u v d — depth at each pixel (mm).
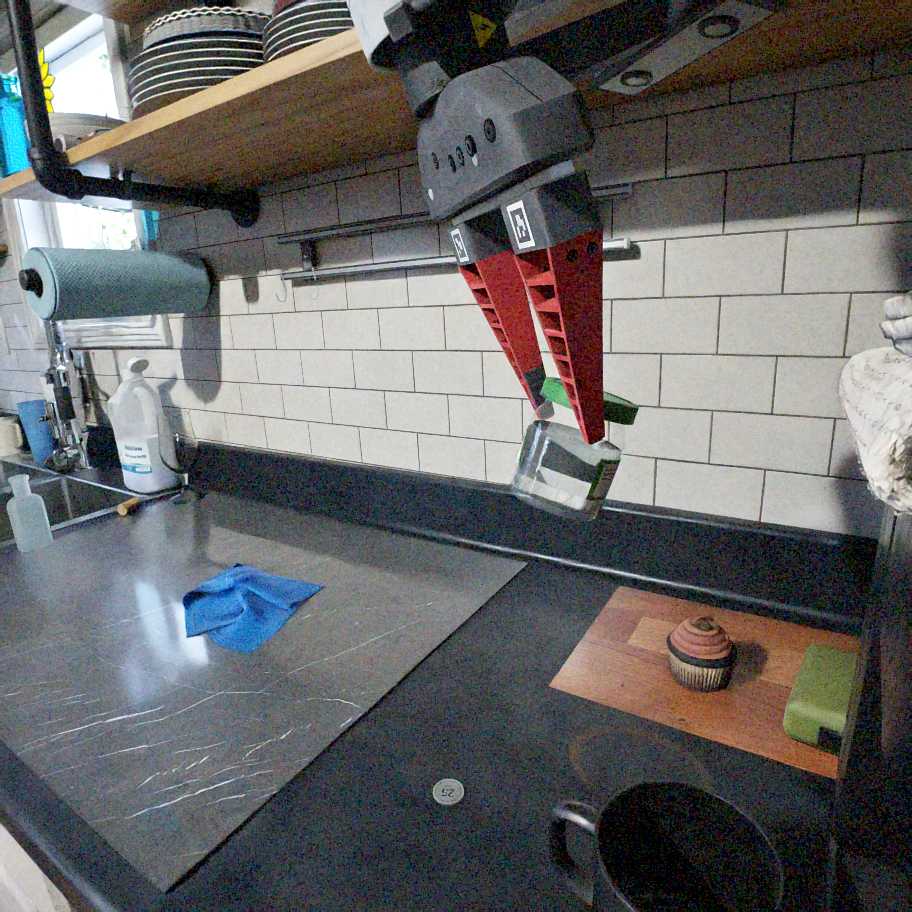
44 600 766
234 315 1092
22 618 720
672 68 293
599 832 301
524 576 777
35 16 1211
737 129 584
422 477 912
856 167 539
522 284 321
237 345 1107
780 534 641
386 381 927
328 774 460
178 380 1246
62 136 763
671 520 706
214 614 705
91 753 487
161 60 627
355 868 379
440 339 850
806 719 438
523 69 215
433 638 639
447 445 893
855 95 525
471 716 518
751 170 587
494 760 466
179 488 1238
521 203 225
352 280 912
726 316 636
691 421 685
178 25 628
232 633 657
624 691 539
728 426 664
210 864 385
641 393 710
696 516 696
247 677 585
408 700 544
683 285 652
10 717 536
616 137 650
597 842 294
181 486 1252
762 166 582
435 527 918
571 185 215
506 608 699
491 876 369
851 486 610
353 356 952
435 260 793
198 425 1248
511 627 657
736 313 629
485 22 233
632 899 340
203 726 517
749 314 622
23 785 455
